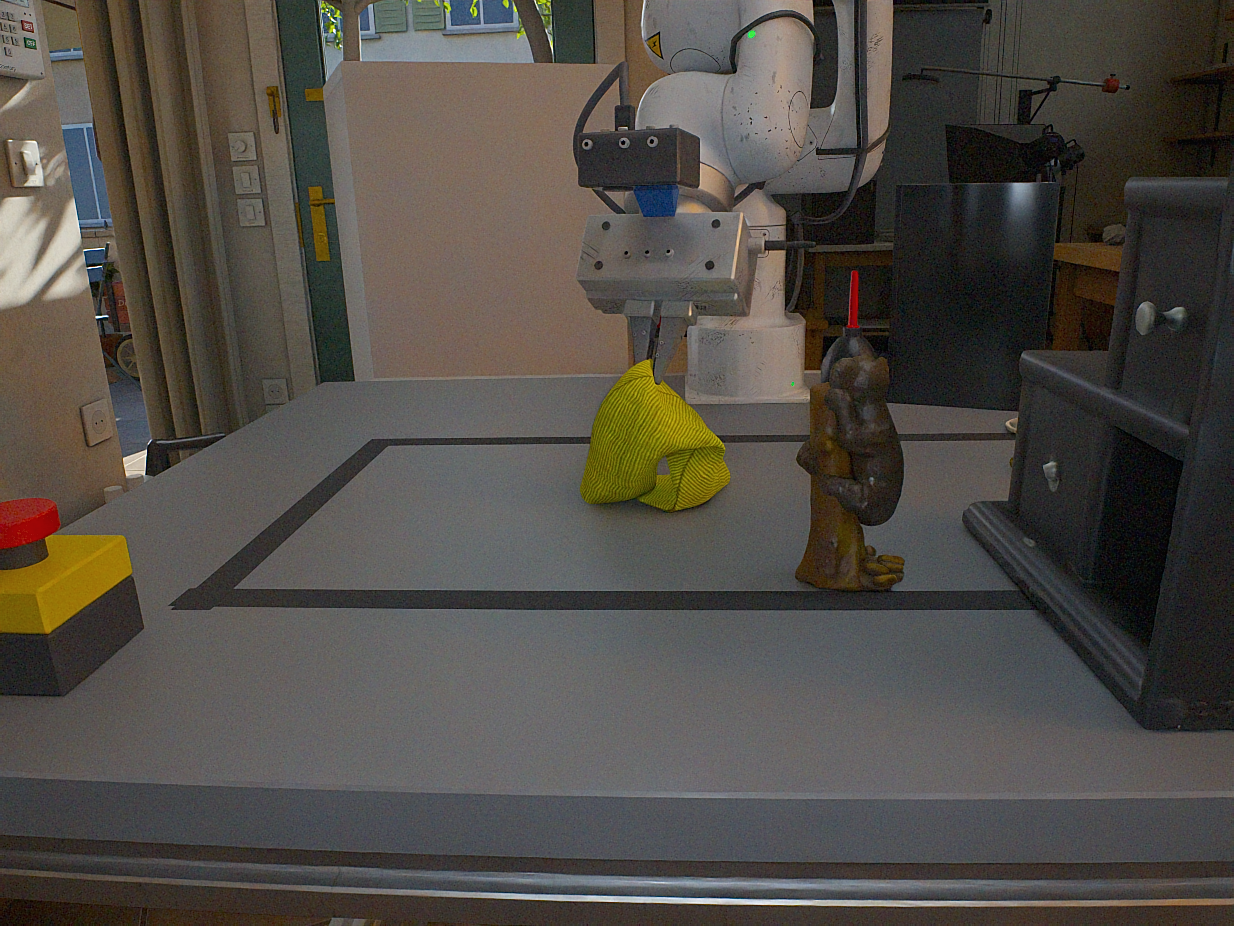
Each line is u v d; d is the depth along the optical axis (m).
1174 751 0.337
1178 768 0.327
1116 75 5.493
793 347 0.905
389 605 0.484
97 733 0.372
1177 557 0.326
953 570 0.505
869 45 0.754
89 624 0.418
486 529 0.591
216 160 2.759
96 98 2.555
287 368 2.947
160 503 0.662
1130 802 0.315
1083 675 0.392
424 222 1.958
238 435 0.849
